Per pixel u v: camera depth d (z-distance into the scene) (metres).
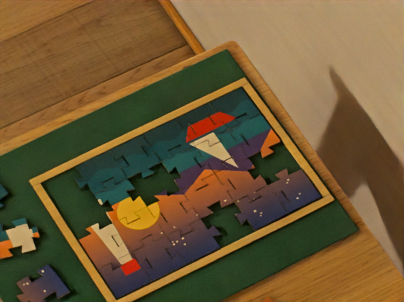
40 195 1.193
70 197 1.195
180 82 1.240
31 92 2.026
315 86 1.443
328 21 1.225
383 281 1.170
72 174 1.204
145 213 1.184
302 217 1.188
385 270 1.174
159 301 1.158
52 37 2.063
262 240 1.179
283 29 1.424
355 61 1.220
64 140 1.217
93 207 1.192
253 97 1.230
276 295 1.165
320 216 1.188
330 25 1.227
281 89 1.633
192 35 2.020
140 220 1.182
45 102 2.020
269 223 1.186
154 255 1.169
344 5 1.141
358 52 1.191
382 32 1.082
